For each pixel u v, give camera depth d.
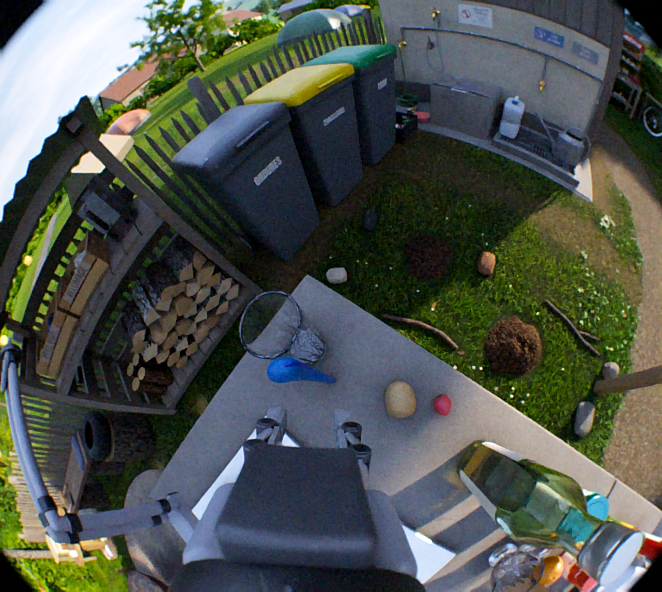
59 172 0.360
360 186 1.651
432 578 0.176
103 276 0.711
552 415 0.790
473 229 1.261
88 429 0.998
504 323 1.031
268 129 0.825
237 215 1.180
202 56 18.665
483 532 0.191
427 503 0.237
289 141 0.966
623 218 0.929
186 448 0.353
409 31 1.275
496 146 1.470
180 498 0.238
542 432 0.224
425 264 1.253
